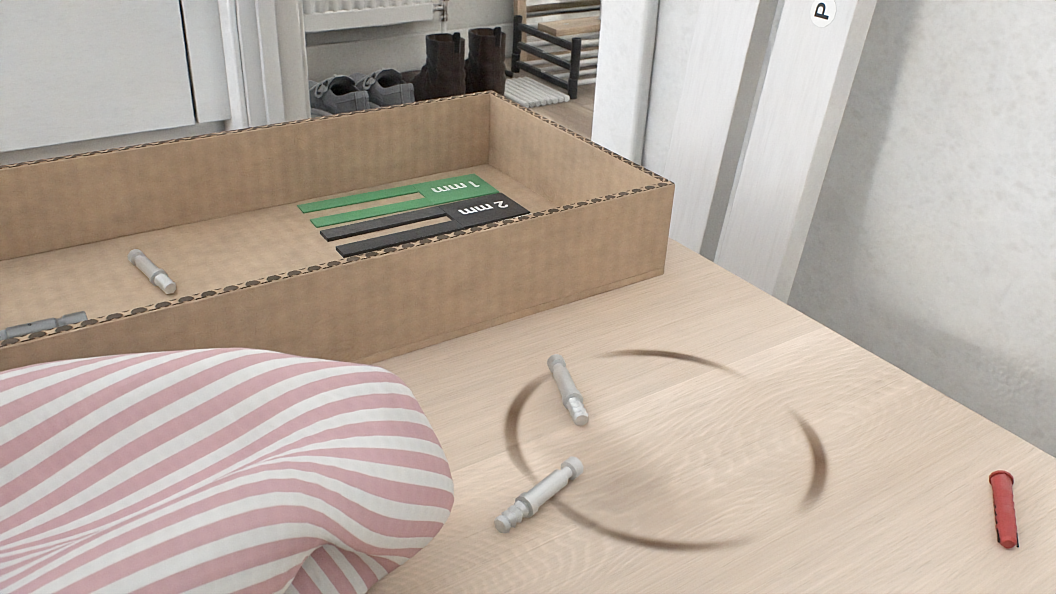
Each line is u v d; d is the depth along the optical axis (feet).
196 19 4.965
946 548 0.894
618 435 1.027
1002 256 1.596
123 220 1.364
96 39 4.728
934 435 1.053
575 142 1.454
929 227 1.701
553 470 0.970
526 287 1.222
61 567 0.593
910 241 1.743
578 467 0.948
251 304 0.999
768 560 0.870
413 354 1.153
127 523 0.626
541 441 1.012
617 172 1.384
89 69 4.770
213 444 0.732
